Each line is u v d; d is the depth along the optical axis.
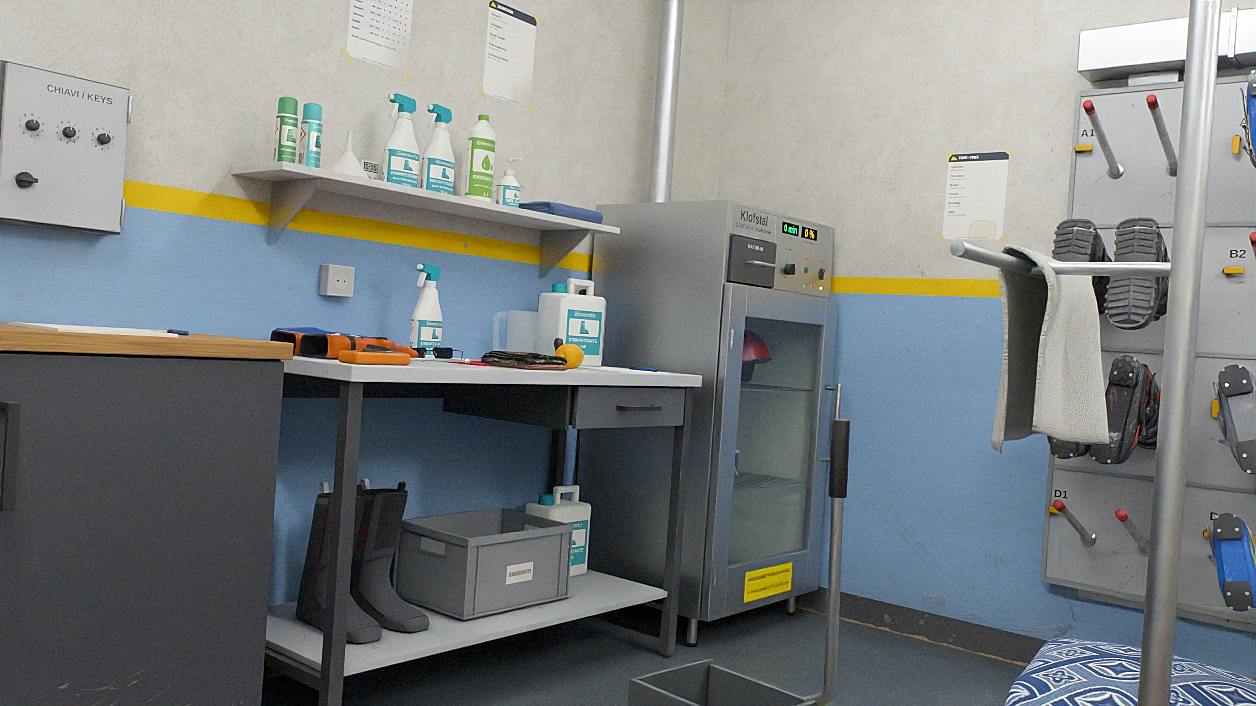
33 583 1.769
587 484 3.560
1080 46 3.154
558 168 3.470
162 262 2.450
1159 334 3.054
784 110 4.005
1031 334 1.367
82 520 1.825
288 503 2.751
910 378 3.628
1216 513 2.940
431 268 2.839
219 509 2.025
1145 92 3.104
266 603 2.117
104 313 2.354
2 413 1.716
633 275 3.464
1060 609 3.272
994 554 3.414
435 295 2.847
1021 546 3.358
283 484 2.736
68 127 2.171
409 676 2.828
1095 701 1.616
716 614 3.248
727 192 4.163
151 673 1.939
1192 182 1.129
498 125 3.250
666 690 1.562
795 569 3.617
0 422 1.714
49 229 2.253
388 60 2.912
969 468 3.479
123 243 2.378
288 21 2.667
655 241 3.409
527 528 3.228
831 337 3.717
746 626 3.574
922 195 3.626
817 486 3.703
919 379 3.606
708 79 4.098
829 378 3.724
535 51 3.355
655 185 3.626
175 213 2.467
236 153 2.578
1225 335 2.943
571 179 3.522
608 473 3.501
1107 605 3.183
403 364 2.339
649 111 3.825
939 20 3.610
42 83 2.142
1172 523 1.130
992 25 3.488
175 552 1.961
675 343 3.338
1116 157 3.150
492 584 2.736
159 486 1.929
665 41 3.622
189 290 2.506
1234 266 2.935
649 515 3.380
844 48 3.847
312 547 2.535
